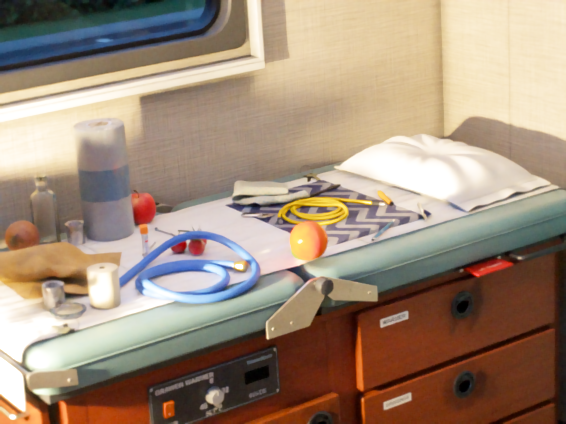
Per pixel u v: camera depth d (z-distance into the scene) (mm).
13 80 3124
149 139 3363
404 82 3768
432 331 3082
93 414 2660
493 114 3701
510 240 3128
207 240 3078
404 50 3744
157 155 3385
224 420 2838
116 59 3256
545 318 3277
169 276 2880
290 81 3558
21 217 3218
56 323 2675
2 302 2796
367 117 3723
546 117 3537
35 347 2581
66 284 2864
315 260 2928
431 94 3830
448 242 3028
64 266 2856
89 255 3014
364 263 2915
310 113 3615
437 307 3074
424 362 3089
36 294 2776
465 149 3370
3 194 3180
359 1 3625
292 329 2825
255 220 3191
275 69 3524
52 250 2909
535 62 3527
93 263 2974
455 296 3096
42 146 3209
